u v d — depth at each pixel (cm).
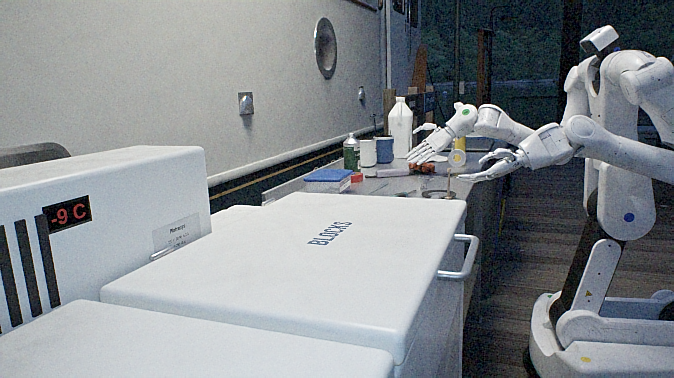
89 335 51.7
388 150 210.7
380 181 174.7
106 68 138.1
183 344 49.1
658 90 122.1
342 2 310.2
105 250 67.3
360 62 349.1
